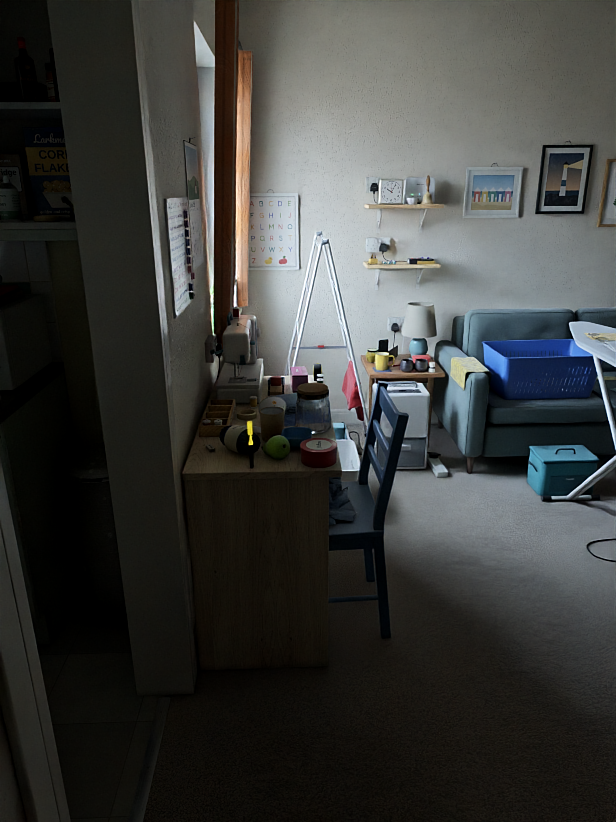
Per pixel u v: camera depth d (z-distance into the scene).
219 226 2.522
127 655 2.157
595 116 3.634
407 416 1.942
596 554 2.729
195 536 1.911
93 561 2.239
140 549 1.801
